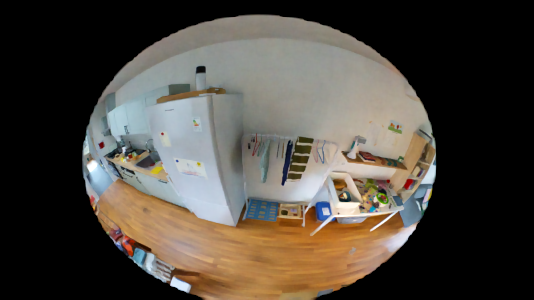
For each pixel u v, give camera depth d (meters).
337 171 1.495
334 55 0.685
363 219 1.477
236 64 0.931
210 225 1.611
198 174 0.996
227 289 0.671
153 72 0.974
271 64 0.895
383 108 0.877
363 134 1.132
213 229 1.553
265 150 1.020
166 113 0.691
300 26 0.356
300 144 1.062
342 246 1.207
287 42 0.695
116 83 0.721
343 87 0.894
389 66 0.428
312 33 0.447
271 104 1.159
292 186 1.784
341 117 1.091
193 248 1.210
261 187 1.902
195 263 0.992
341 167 1.448
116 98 1.233
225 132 0.942
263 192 1.968
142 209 1.613
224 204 1.217
